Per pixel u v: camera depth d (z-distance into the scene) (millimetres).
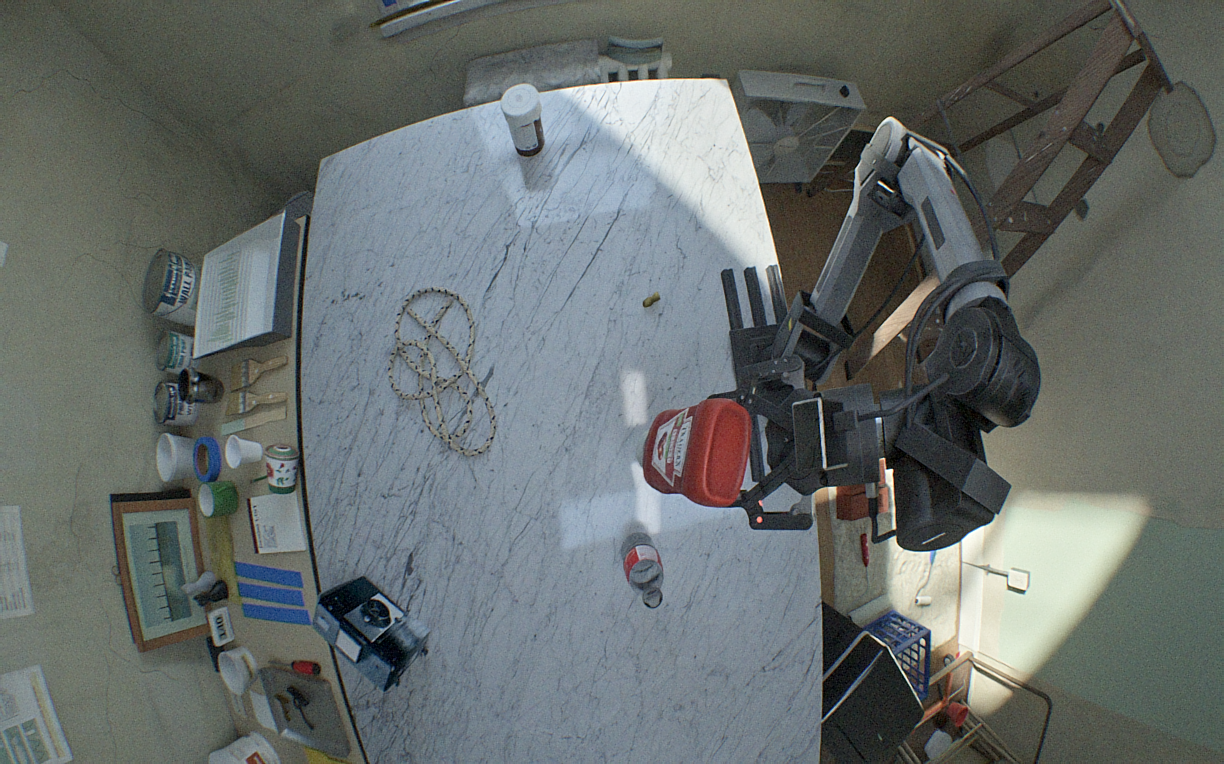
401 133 740
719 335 697
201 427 706
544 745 586
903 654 1367
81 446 333
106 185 385
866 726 742
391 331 681
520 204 720
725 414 319
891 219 396
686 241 719
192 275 666
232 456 636
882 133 342
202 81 577
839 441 241
